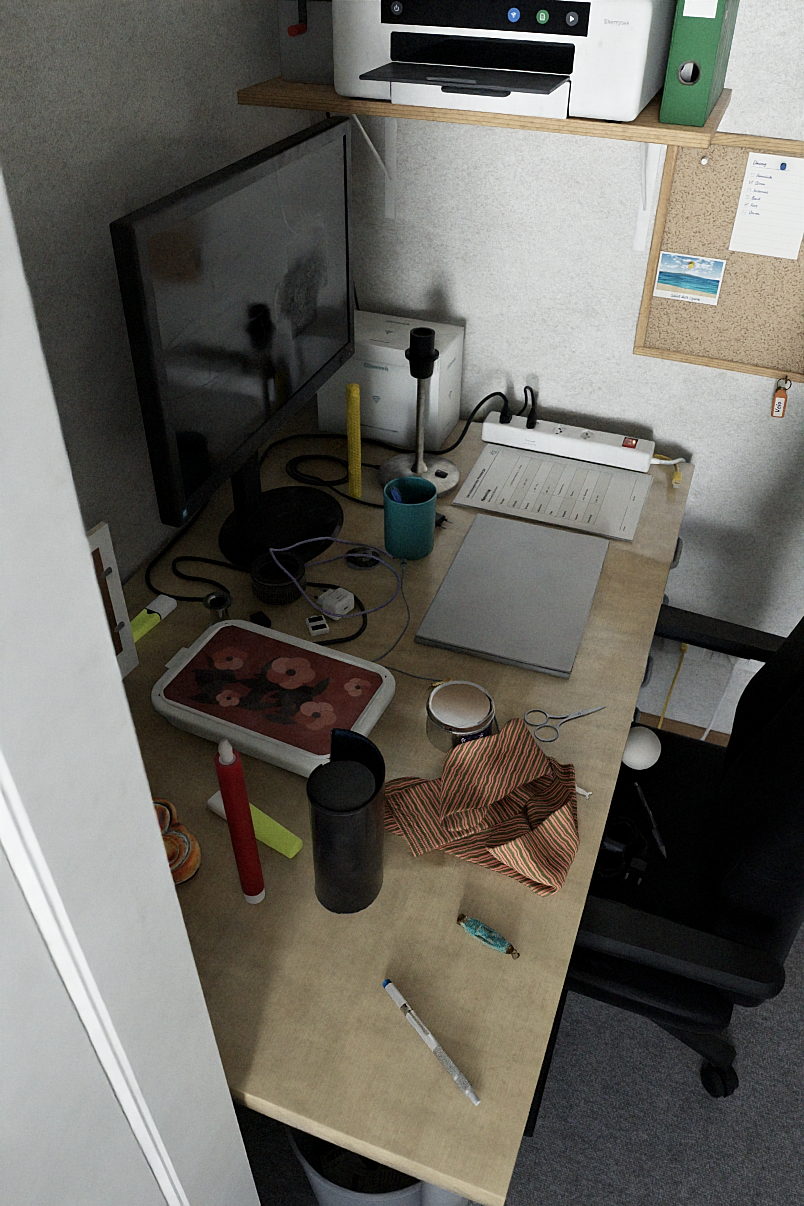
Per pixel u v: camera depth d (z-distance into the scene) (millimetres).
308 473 1595
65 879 436
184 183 1275
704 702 2023
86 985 482
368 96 1182
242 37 1317
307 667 1154
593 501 1528
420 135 1524
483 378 1751
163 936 554
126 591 1337
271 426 1317
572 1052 1552
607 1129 1453
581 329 1625
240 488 1408
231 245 1102
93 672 419
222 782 811
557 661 1204
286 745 1051
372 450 1658
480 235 1589
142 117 1154
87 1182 547
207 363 1116
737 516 1730
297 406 1384
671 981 1177
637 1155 1422
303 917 929
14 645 362
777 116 1321
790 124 1321
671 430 1676
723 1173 1400
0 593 347
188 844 934
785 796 984
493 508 1509
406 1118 778
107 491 1281
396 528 1368
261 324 1221
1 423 326
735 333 1519
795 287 1441
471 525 1447
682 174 1404
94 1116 537
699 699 2023
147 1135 607
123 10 1069
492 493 1544
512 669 1217
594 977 1191
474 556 1382
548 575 1348
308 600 1277
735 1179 1393
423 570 1383
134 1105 575
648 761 1413
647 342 1582
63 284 1094
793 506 1677
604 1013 1606
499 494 1542
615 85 1070
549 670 1202
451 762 1069
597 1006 1617
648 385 1641
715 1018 1150
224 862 979
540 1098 1401
